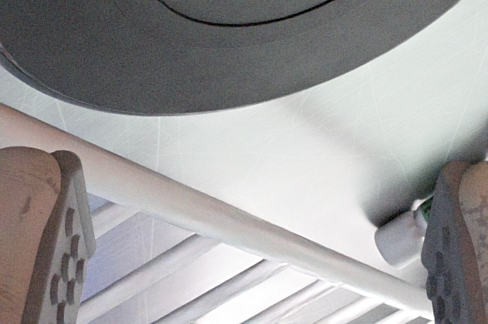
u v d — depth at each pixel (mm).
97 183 143
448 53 209
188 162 211
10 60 149
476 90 228
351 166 240
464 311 89
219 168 218
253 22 161
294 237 192
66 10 143
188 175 216
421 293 250
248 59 170
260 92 181
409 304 245
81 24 147
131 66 160
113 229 225
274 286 291
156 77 165
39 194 95
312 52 175
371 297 232
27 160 99
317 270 202
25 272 90
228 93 177
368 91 211
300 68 178
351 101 212
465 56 213
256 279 196
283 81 180
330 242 276
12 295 88
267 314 220
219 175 221
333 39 174
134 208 153
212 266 263
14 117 127
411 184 261
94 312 183
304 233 265
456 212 96
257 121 206
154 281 179
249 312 302
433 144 245
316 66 179
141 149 200
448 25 199
